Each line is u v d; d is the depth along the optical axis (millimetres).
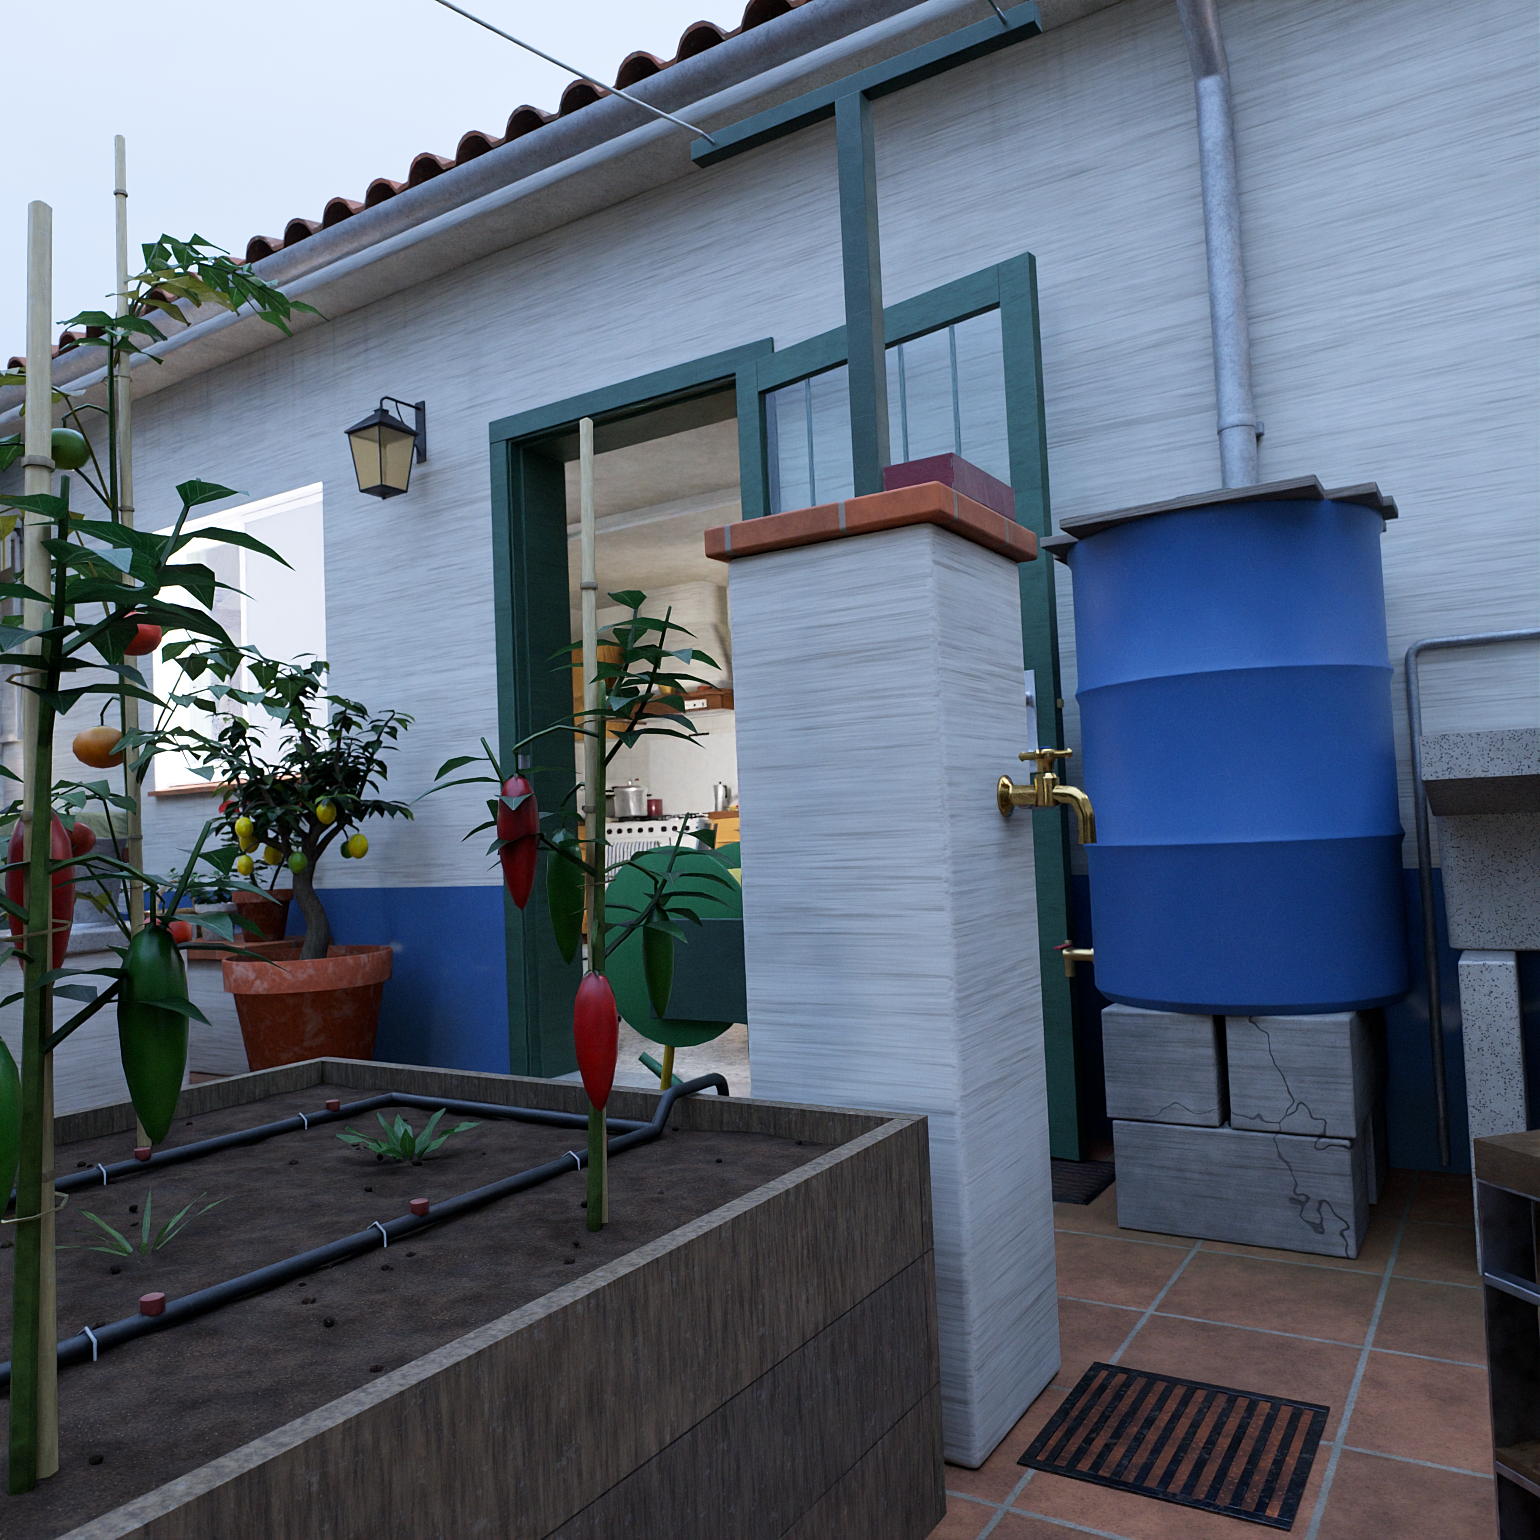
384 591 4192
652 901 1145
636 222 3619
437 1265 1023
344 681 4298
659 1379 912
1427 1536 1226
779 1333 1056
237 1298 966
